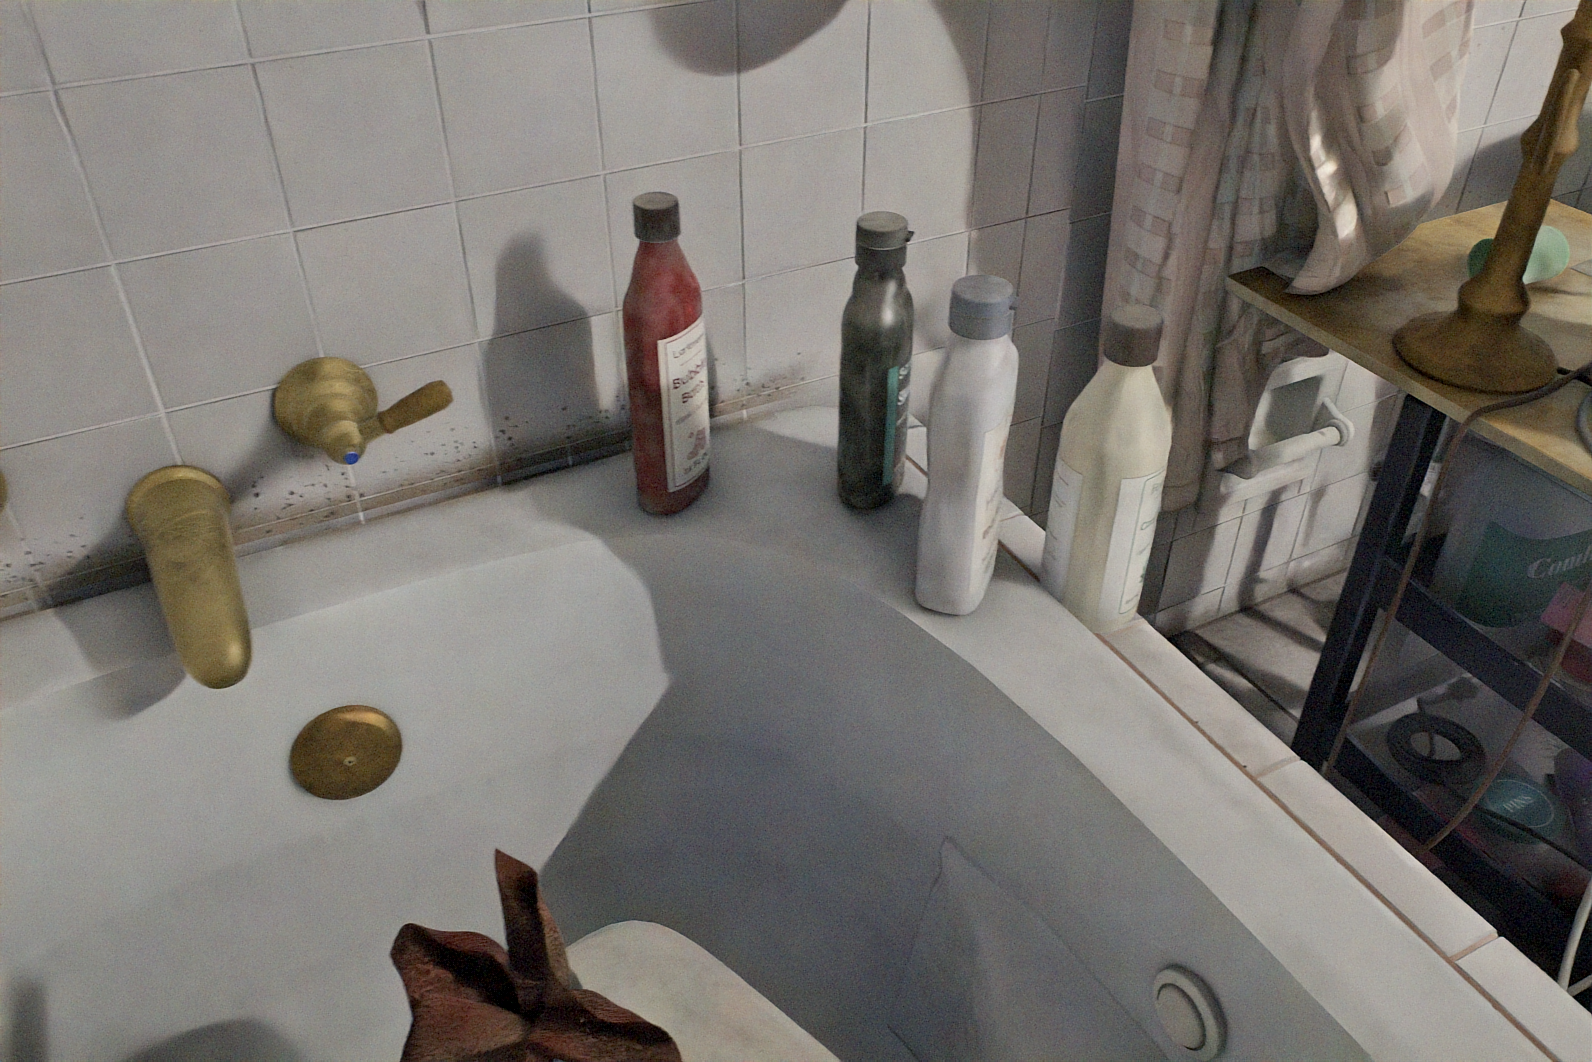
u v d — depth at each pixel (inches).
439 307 36.97
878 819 39.62
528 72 34.57
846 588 37.15
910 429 45.60
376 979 41.44
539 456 41.26
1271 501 62.28
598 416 41.54
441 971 26.24
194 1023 38.88
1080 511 34.43
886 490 39.13
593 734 41.42
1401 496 40.77
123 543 36.36
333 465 38.08
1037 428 51.61
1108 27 42.69
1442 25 37.27
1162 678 35.31
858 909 41.86
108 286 32.53
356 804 38.81
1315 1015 26.31
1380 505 41.52
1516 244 35.87
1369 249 41.22
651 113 36.84
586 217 37.61
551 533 38.57
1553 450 34.45
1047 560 36.37
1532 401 36.47
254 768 36.77
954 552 34.07
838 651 38.11
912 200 42.75
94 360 33.34
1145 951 30.73
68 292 32.17
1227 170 42.32
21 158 30.14
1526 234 35.66
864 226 34.95
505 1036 25.78
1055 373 50.39
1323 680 46.04
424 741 38.99
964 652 34.55
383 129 33.60
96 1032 37.04
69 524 35.34
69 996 36.18
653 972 29.14
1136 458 33.08
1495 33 51.74
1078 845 32.10
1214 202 42.21
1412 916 29.08
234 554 34.85
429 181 34.90
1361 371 59.99
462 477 40.35
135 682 34.25
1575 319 40.44
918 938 39.56
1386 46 36.18
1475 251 42.03
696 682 40.96
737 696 40.95
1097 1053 32.08
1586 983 37.23
